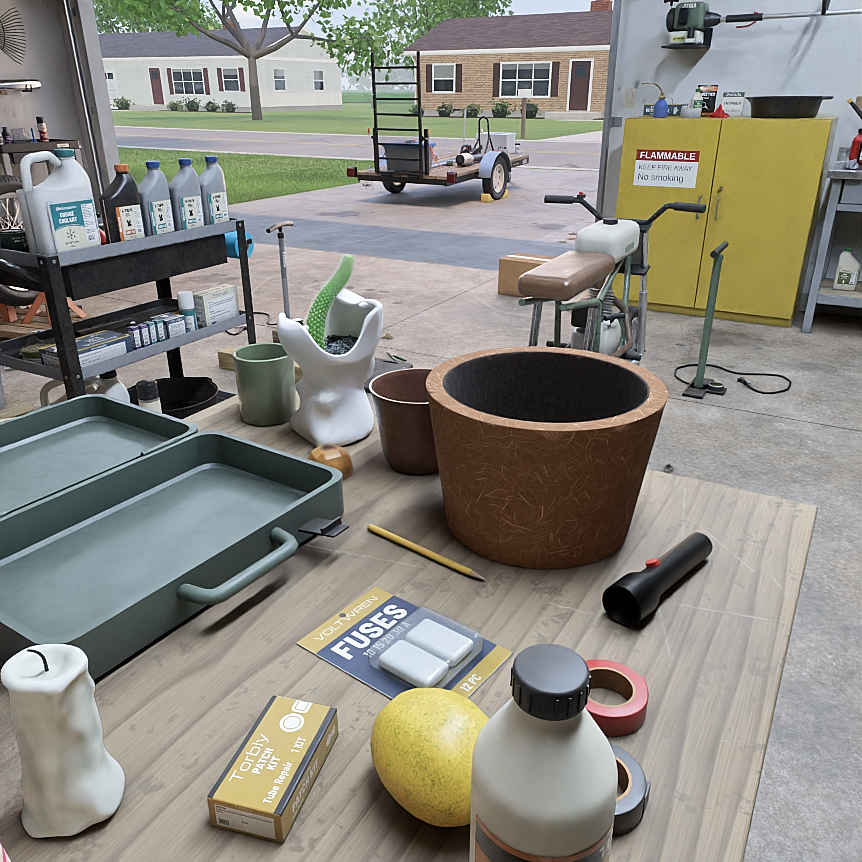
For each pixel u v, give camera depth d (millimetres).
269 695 586
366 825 484
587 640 644
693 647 636
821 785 1555
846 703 1759
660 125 4434
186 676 606
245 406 1048
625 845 471
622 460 691
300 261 6279
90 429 1006
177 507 836
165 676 606
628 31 4763
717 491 881
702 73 4645
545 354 852
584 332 2850
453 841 473
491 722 362
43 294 4173
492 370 847
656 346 4182
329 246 6879
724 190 4389
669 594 702
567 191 10505
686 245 4596
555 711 326
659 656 626
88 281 2218
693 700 581
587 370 839
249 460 894
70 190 2111
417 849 468
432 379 771
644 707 551
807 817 1488
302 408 992
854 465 2858
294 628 659
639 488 751
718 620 668
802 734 1675
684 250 4611
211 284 5536
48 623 656
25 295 4188
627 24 4752
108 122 7350
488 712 570
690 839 475
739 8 4441
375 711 571
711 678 603
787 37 4378
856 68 4275
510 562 742
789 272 4374
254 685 596
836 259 4644
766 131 4186
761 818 1484
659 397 724
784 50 4406
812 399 3462
